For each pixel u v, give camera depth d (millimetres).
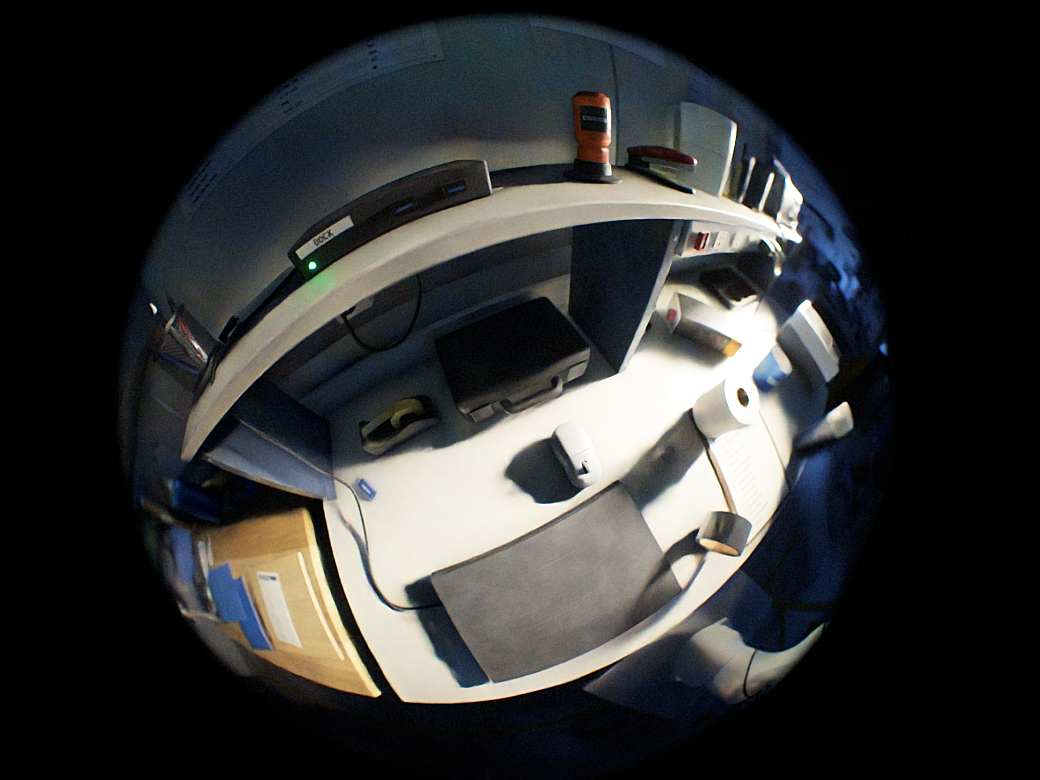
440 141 189
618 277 306
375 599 296
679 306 423
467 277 423
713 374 408
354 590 303
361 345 332
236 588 247
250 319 134
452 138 190
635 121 178
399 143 169
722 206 155
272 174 97
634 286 284
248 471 201
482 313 470
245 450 208
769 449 302
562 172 186
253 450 225
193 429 95
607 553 283
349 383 457
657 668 200
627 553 277
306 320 115
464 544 339
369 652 315
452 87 107
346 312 288
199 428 97
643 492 336
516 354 385
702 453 343
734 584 248
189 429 99
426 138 177
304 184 147
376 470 414
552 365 372
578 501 349
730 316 398
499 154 234
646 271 247
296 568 308
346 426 469
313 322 119
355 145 140
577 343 381
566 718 456
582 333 496
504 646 231
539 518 345
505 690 196
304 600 271
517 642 233
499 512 357
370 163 177
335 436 462
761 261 457
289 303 123
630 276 281
